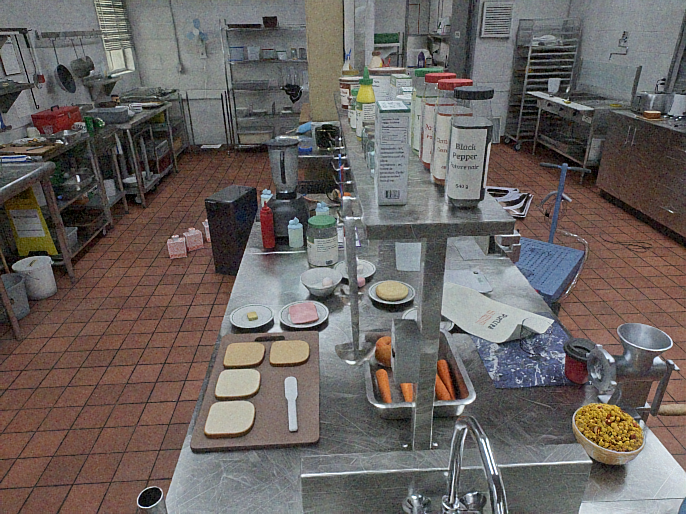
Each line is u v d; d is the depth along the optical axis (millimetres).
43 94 4622
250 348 1426
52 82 4786
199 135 7507
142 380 2718
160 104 5843
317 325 1572
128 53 6831
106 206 4630
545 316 1592
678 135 4080
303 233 2188
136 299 3522
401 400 1252
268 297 1738
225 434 1133
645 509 971
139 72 7081
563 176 3605
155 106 5748
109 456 2247
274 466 1077
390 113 843
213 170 6588
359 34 2283
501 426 1170
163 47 6952
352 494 875
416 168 1139
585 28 6577
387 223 836
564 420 1185
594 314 3233
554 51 7070
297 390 1278
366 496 879
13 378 2761
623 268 3811
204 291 3607
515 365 1371
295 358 1379
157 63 7040
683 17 4812
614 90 5976
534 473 872
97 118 4665
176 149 7017
